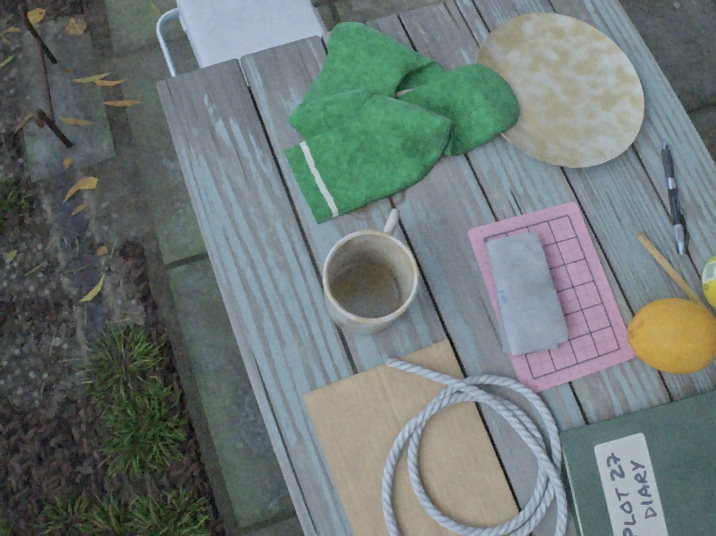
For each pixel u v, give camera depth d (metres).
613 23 0.684
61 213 1.289
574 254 0.588
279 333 0.548
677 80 1.518
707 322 0.507
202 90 0.616
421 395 0.536
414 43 0.654
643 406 0.551
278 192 0.588
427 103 0.615
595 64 0.656
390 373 0.540
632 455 0.518
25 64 1.387
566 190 0.612
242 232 0.573
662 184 0.623
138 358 1.193
